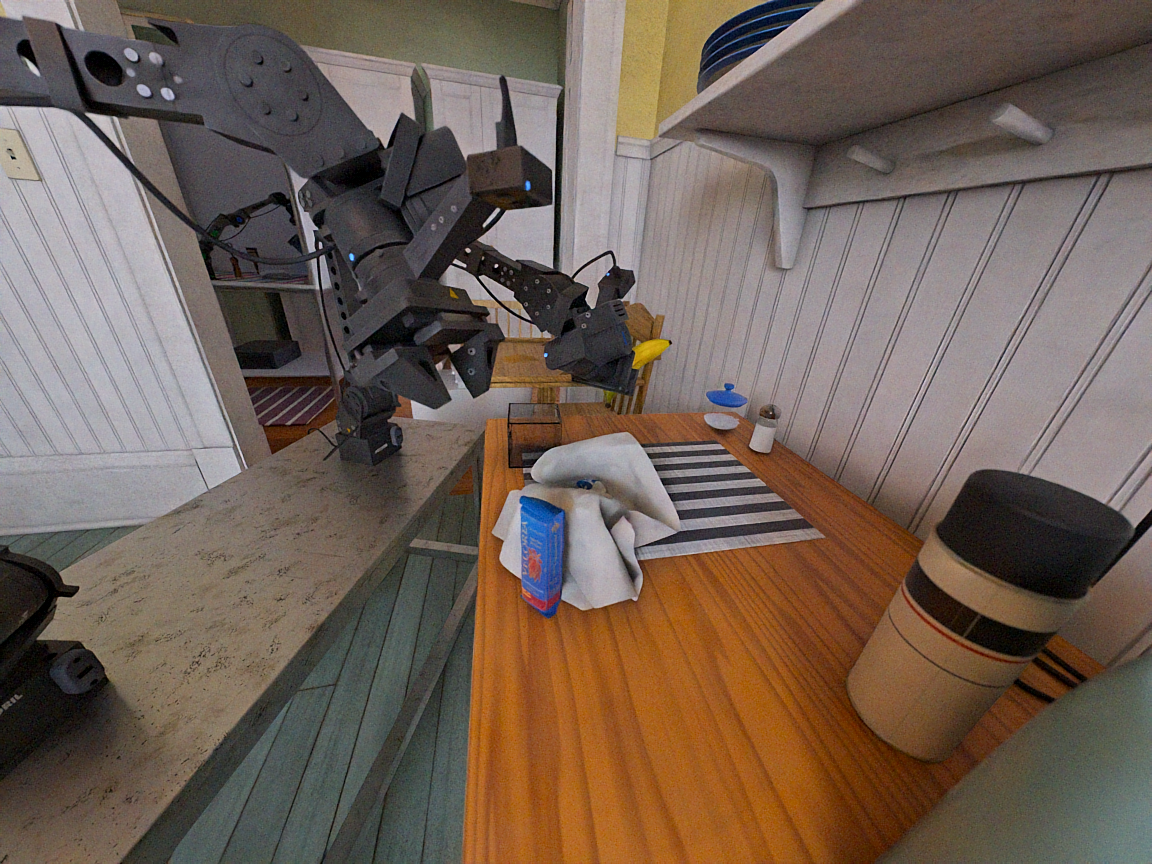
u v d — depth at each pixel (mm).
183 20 2500
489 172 232
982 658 217
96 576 535
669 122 588
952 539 223
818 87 420
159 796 333
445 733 886
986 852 135
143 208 1081
